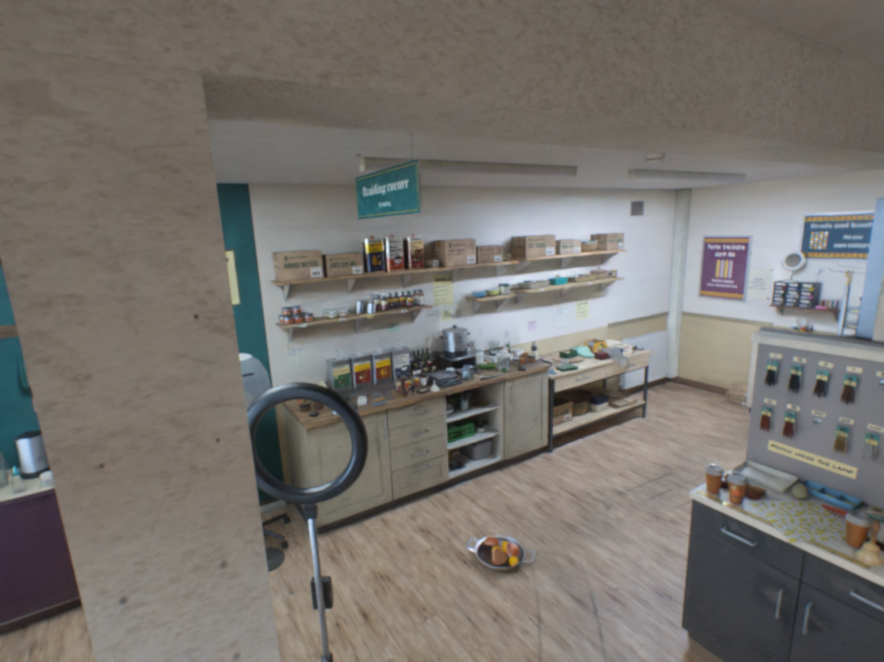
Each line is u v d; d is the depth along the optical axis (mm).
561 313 5046
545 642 2429
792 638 1944
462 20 588
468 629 2528
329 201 3566
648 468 4097
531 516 3490
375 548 3210
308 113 631
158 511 507
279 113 624
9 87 394
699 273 5765
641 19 748
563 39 674
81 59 415
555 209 4764
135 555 503
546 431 4349
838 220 4547
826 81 1088
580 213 4955
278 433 3654
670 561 2968
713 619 2219
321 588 1395
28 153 407
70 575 2702
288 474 3751
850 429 2041
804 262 4767
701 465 4109
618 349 4831
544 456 4389
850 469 2061
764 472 2331
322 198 3535
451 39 584
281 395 1244
